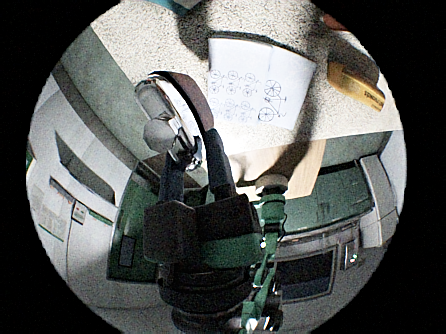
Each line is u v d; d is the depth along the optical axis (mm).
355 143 837
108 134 1310
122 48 112
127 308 509
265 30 95
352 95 86
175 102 78
